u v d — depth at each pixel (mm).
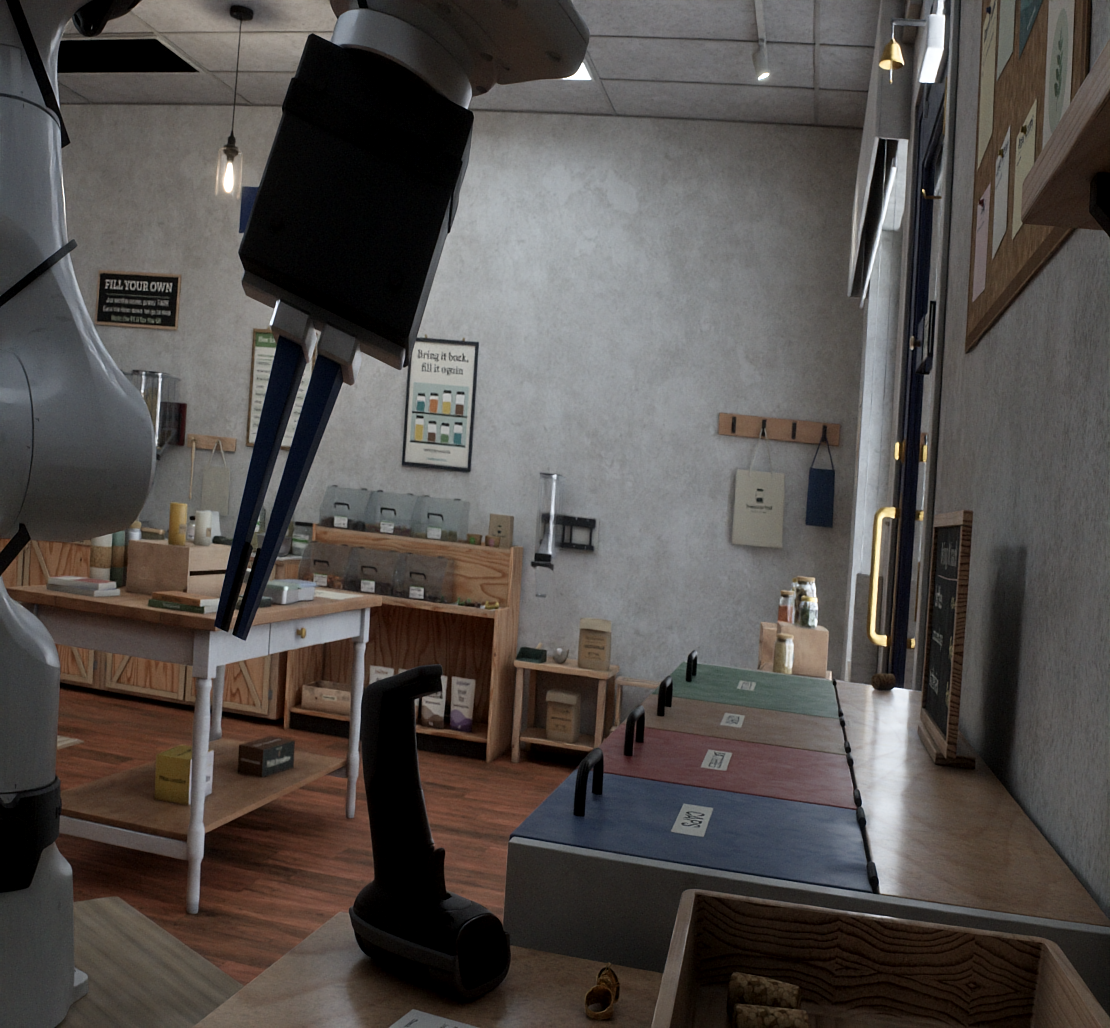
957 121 2432
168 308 7968
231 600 530
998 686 1534
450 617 7517
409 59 533
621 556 7320
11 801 845
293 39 6612
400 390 7625
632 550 7306
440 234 547
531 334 7447
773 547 7076
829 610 7056
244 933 3875
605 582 7340
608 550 7337
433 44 537
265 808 5403
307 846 4911
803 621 5020
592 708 7352
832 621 7052
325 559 7428
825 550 7063
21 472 840
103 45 6893
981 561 1759
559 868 916
